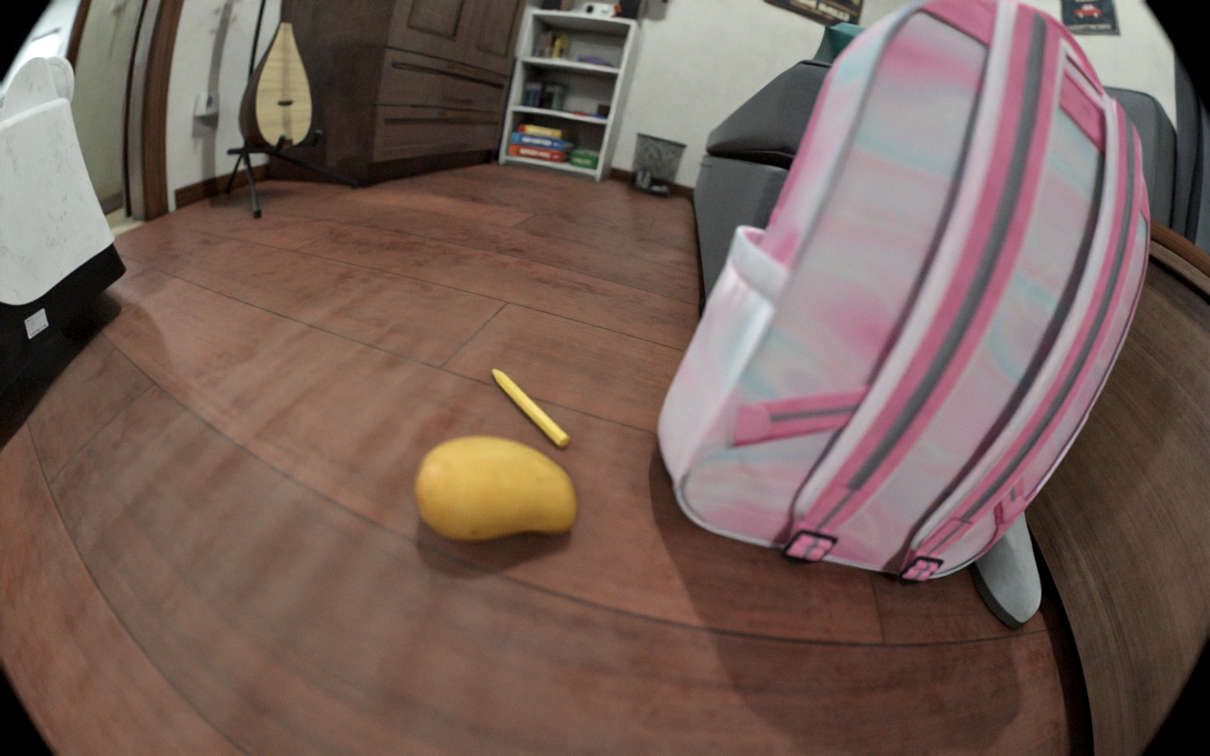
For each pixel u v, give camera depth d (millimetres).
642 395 454
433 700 168
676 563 283
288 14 610
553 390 428
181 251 535
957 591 274
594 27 1598
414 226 807
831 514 251
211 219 709
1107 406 215
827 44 357
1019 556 248
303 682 147
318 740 122
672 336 594
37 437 128
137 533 157
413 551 245
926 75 123
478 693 178
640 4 1427
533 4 1649
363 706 150
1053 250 134
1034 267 145
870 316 198
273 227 697
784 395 239
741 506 291
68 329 232
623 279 753
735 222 515
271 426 292
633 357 519
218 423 272
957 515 223
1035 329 161
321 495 257
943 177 148
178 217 708
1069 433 178
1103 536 175
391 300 518
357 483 276
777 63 1608
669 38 1660
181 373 299
